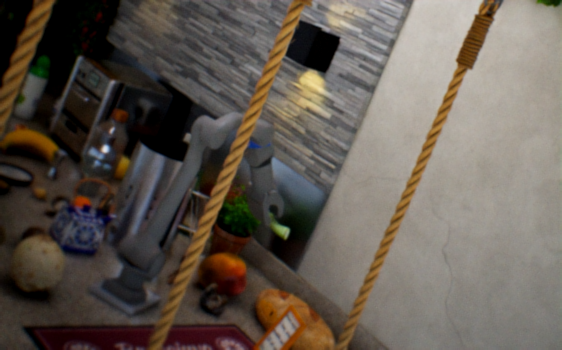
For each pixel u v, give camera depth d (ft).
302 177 9.161
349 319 6.166
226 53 10.317
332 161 8.867
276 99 9.587
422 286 7.925
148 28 11.491
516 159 7.577
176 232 8.648
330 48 9.061
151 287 7.696
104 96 10.026
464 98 8.071
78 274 7.334
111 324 6.739
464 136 7.980
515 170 7.560
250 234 9.117
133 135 10.429
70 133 10.325
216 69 10.384
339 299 8.518
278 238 9.196
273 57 4.829
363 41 8.927
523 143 7.567
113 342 6.456
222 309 7.671
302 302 8.003
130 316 6.999
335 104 8.992
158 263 7.146
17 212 8.039
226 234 8.863
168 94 10.586
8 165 8.972
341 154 8.800
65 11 12.729
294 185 9.211
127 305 7.033
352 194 8.700
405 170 8.335
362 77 8.829
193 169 7.277
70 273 7.289
